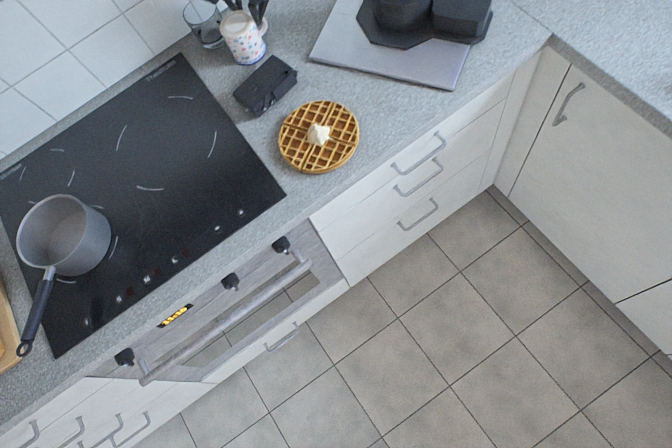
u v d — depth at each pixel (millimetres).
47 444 1151
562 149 1213
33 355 929
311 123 976
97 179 1051
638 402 1466
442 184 1373
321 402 1653
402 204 1302
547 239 1701
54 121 1140
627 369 1504
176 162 1024
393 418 1588
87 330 920
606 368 1516
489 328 1631
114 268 959
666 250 1109
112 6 1008
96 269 966
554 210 1445
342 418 1620
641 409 1458
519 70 1058
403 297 1729
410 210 1386
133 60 1136
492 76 953
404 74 981
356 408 1623
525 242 1713
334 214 1079
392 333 1690
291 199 941
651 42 908
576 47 937
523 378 1553
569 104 1082
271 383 1711
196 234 949
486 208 1788
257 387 1716
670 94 863
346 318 1743
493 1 1018
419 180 1233
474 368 1594
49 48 1000
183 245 946
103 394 1111
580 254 1475
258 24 1038
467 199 1675
